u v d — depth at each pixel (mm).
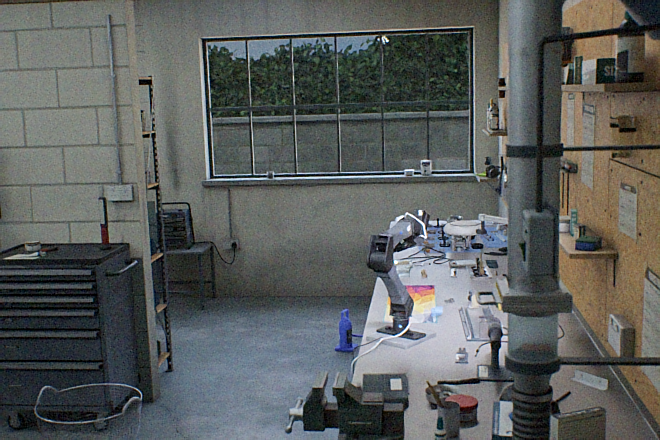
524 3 1476
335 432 4410
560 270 3591
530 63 1487
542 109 1429
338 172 7282
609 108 2598
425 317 3357
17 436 4493
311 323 6503
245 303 7191
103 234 4596
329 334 6192
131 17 4630
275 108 7249
